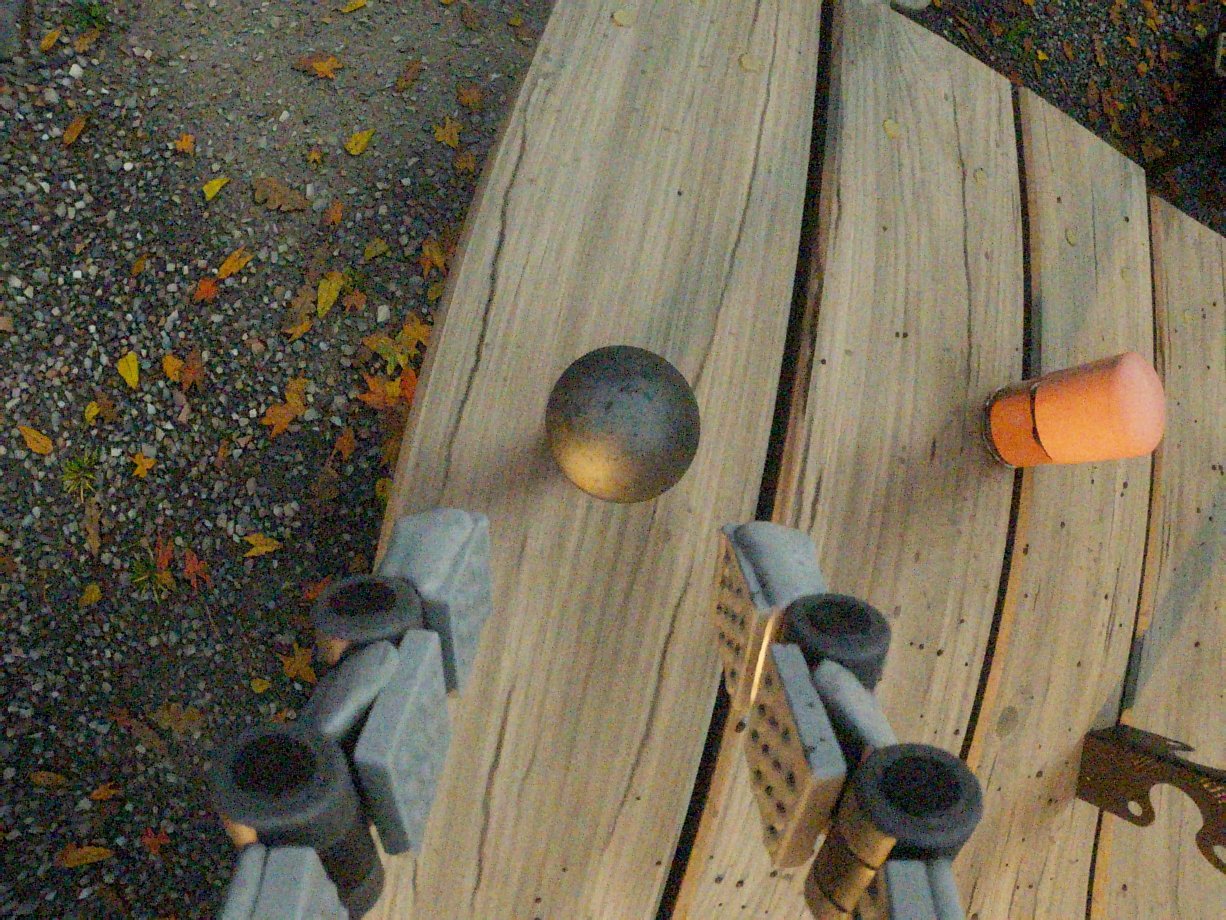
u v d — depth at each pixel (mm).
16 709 748
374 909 142
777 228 189
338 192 951
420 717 61
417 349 963
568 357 170
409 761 54
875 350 193
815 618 72
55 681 767
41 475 787
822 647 68
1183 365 245
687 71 187
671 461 128
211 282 882
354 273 949
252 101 920
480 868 151
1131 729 206
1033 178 226
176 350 868
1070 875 201
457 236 985
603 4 183
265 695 856
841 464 186
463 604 78
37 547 781
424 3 1006
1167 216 254
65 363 816
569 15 180
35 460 791
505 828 154
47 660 768
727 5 195
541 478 165
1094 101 1474
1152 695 221
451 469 160
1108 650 214
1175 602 229
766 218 188
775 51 197
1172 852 217
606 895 158
